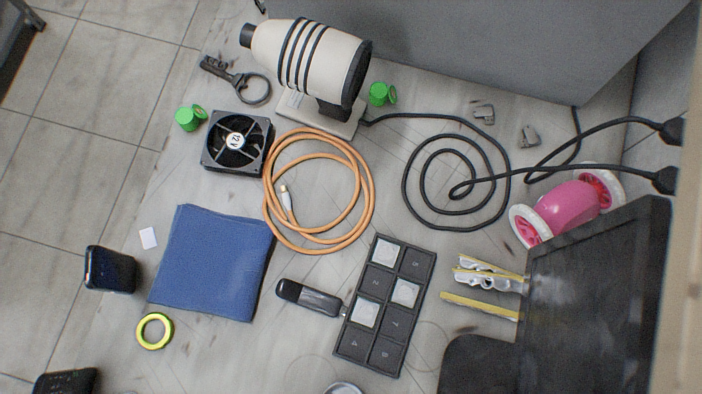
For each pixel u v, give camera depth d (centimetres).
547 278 56.8
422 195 75.8
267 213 73.8
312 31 61.4
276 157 78.0
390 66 81.7
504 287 70.5
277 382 69.8
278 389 69.5
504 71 75.5
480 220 75.3
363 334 70.9
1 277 158.4
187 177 77.2
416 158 77.8
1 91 174.5
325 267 73.7
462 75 80.0
